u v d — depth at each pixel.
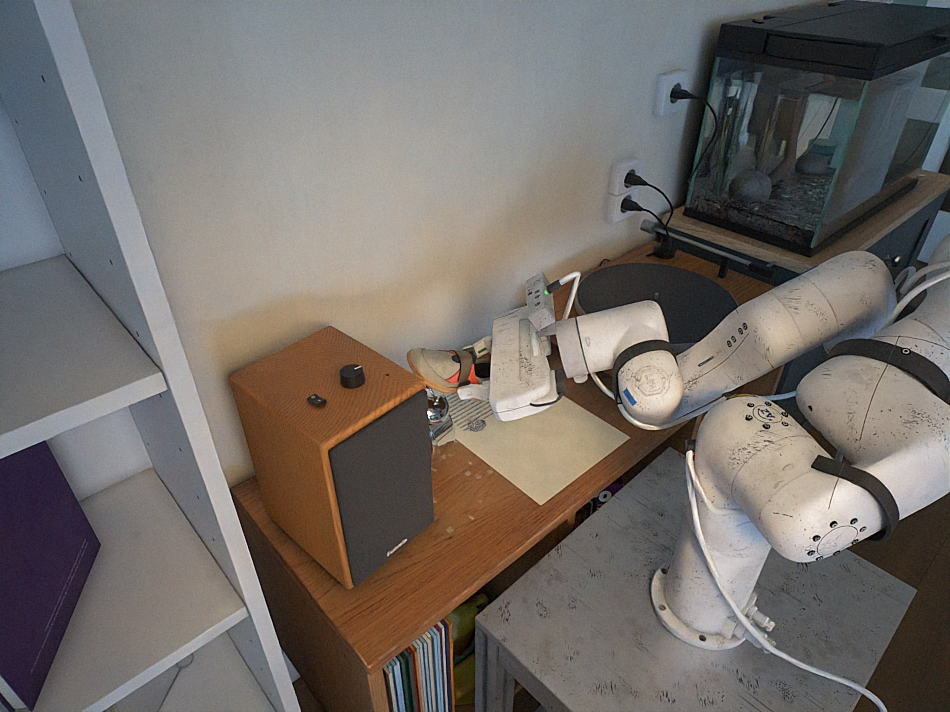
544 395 0.746
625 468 0.963
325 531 0.733
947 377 0.586
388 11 0.820
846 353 0.623
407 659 0.805
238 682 0.909
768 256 1.335
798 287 0.724
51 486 0.638
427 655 0.838
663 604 0.784
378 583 0.789
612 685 0.712
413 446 0.740
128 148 0.685
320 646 0.863
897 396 0.563
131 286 0.448
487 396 0.793
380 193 0.936
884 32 1.161
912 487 0.534
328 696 0.974
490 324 1.254
